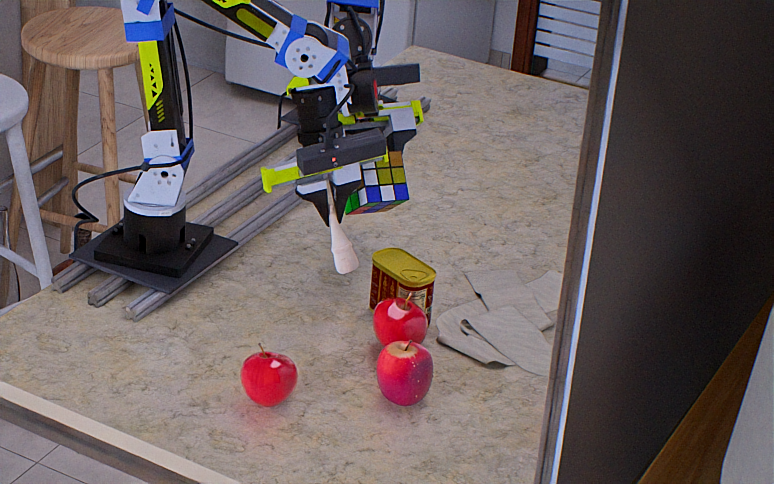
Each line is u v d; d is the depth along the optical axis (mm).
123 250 2545
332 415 2256
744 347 1829
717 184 2067
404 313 2351
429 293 2415
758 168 2225
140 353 2380
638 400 2046
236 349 2393
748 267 2344
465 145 2981
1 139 4326
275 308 2491
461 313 2482
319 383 2322
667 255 1966
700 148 1953
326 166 2354
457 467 2160
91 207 4570
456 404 2283
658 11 1674
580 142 2999
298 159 2358
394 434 2221
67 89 4046
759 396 1109
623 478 2094
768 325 1127
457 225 2723
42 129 4360
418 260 2448
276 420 2244
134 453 2218
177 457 2175
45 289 2528
